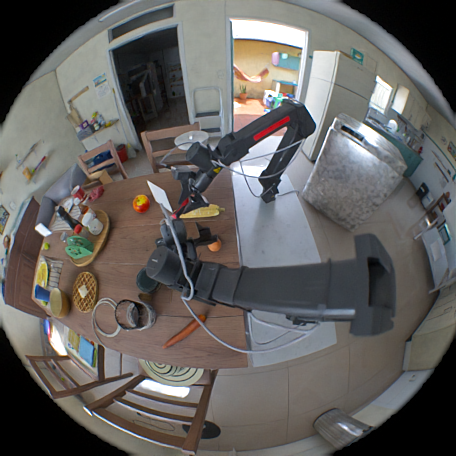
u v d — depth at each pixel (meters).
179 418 0.192
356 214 1.155
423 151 1.295
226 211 0.594
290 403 0.562
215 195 0.640
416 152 1.422
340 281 0.100
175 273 0.243
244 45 2.452
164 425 0.377
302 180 1.783
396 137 1.428
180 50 1.046
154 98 3.243
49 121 0.737
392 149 0.674
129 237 0.537
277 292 0.140
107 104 1.372
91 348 0.439
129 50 1.554
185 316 0.413
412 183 2.035
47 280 0.372
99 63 0.672
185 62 1.172
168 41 1.979
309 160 2.043
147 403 0.520
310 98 1.498
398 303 0.854
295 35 2.223
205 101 1.760
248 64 3.107
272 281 0.152
